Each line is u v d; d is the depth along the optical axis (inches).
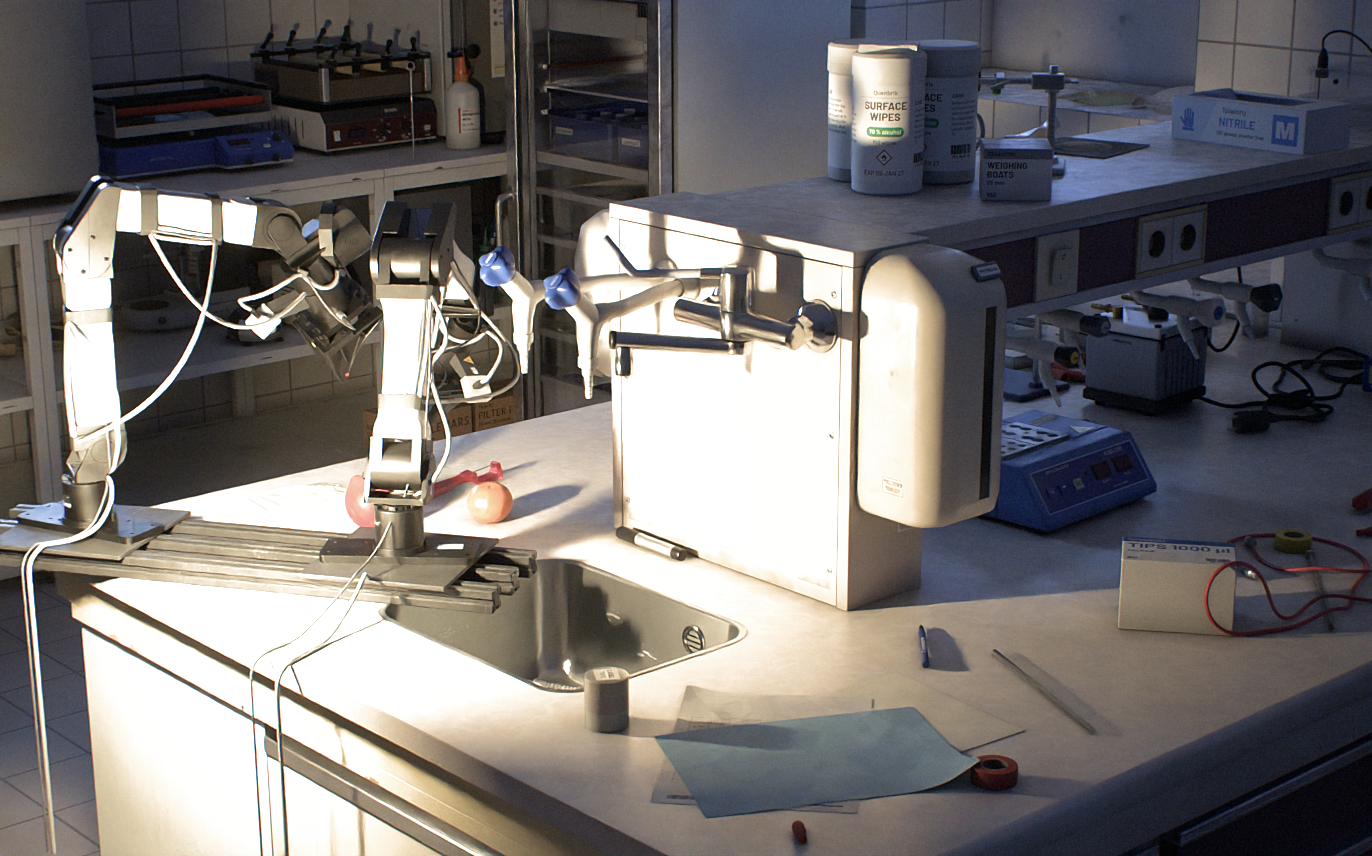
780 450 112.51
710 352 109.14
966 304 104.38
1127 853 96.70
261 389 269.50
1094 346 146.26
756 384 112.90
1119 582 115.01
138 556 115.79
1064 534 122.36
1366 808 108.50
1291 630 108.43
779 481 113.01
